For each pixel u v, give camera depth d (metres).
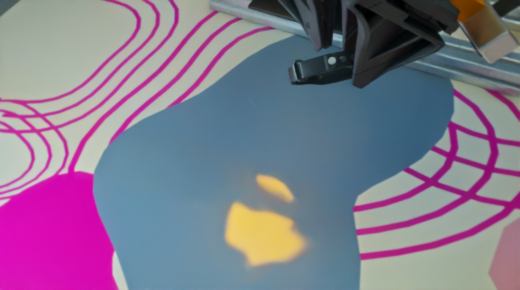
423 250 0.762
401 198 0.810
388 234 0.780
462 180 0.819
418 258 0.756
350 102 0.920
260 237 0.793
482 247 0.759
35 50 1.055
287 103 0.930
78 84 0.996
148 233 0.813
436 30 0.518
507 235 0.766
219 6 1.063
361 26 0.494
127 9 1.101
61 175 0.885
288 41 1.013
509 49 0.525
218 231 0.804
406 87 0.928
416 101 0.909
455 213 0.790
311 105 0.923
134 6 1.104
